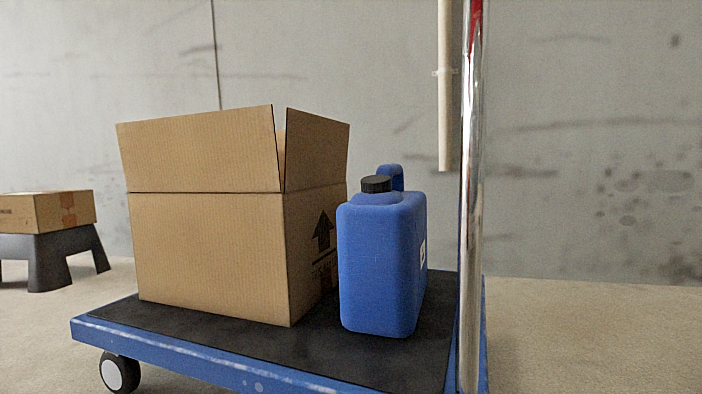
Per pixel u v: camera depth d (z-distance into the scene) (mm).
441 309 571
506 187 1115
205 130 532
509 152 1099
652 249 1025
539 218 1099
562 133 1051
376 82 1186
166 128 564
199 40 1354
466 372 342
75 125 1589
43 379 677
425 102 1150
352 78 1207
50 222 1205
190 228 582
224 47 1328
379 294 473
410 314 472
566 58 1023
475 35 300
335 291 669
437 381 387
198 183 561
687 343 717
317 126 580
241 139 509
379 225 460
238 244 546
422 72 1140
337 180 699
